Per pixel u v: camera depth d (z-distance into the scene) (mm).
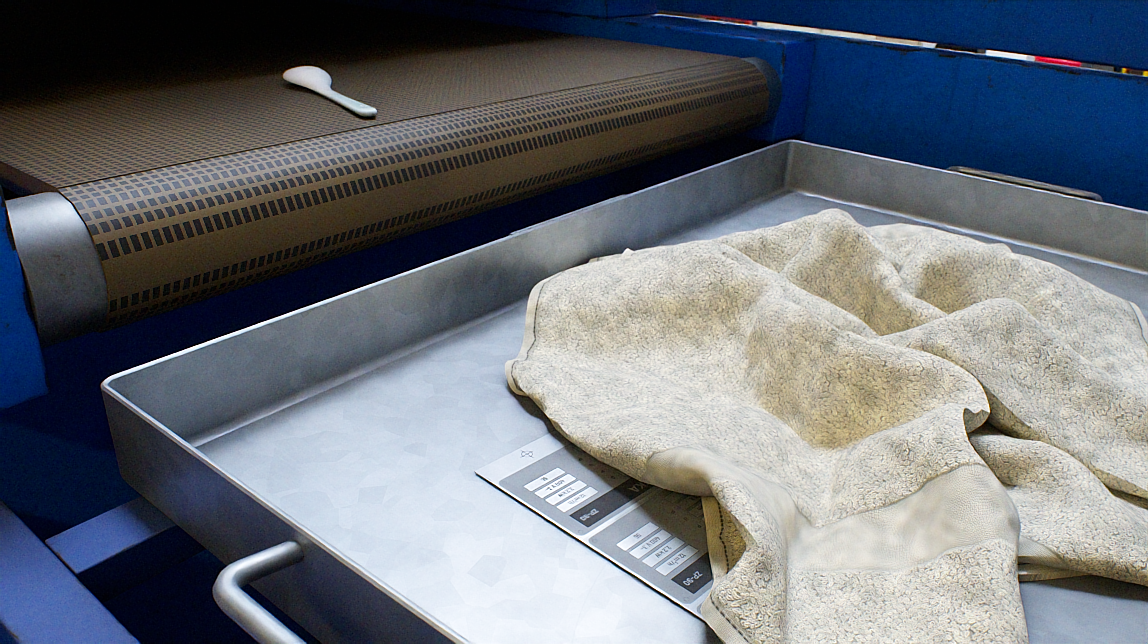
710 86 734
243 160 439
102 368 607
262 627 249
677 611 324
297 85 612
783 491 358
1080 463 372
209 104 547
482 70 692
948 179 741
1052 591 340
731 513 321
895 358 397
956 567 308
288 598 309
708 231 718
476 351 510
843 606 318
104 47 751
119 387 376
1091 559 337
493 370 489
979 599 295
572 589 333
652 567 344
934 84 798
